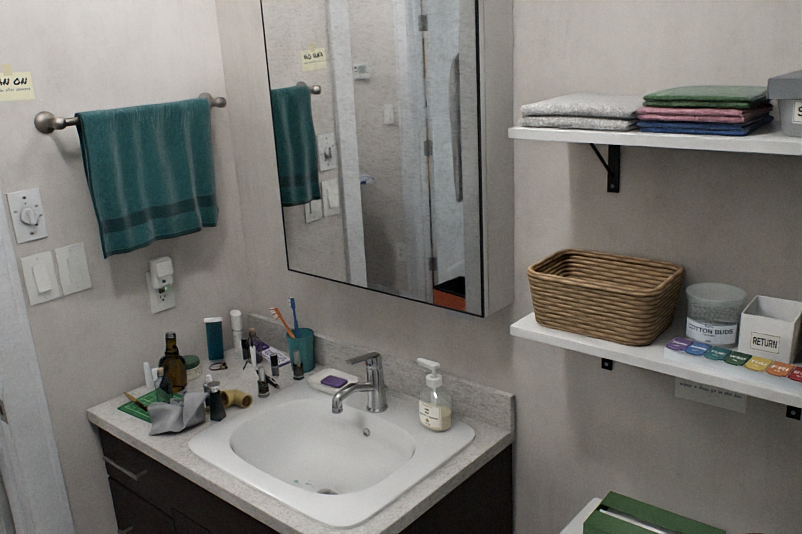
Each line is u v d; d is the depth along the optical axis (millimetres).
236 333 2119
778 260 1219
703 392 1364
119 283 1897
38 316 1752
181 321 2058
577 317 1291
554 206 1467
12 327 1697
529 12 1393
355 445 1782
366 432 1760
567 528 1478
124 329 1928
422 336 1801
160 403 1782
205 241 2076
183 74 1941
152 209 1850
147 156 1814
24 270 1705
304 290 2053
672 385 1403
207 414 1803
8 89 1621
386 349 1898
